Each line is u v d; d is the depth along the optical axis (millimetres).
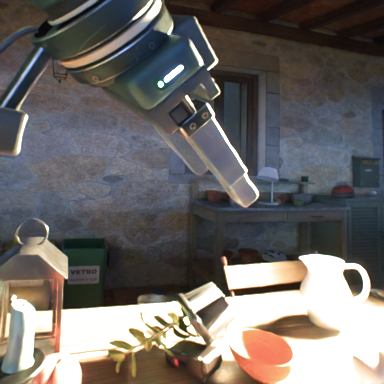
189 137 177
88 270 2360
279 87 3410
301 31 3446
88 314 810
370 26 3279
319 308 768
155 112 152
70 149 2772
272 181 2932
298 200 2764
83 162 2787
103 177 2826
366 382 474
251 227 3172
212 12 3164
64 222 2704
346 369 647
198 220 3030
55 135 2742
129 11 132
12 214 2599
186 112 172
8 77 2676
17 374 332
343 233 2779
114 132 2888
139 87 142
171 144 252
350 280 2869
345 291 771
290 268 1109
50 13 145
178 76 149
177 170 3014
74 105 2811
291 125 3401
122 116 2914
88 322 766
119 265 2803
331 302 757
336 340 732
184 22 168
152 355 635
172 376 574
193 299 613
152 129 2984
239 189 221
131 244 2845
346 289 777
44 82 2758
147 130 2968
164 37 150
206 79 159
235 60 3286
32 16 2770
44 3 136
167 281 2900
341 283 777
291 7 2858
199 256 2997
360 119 3683
